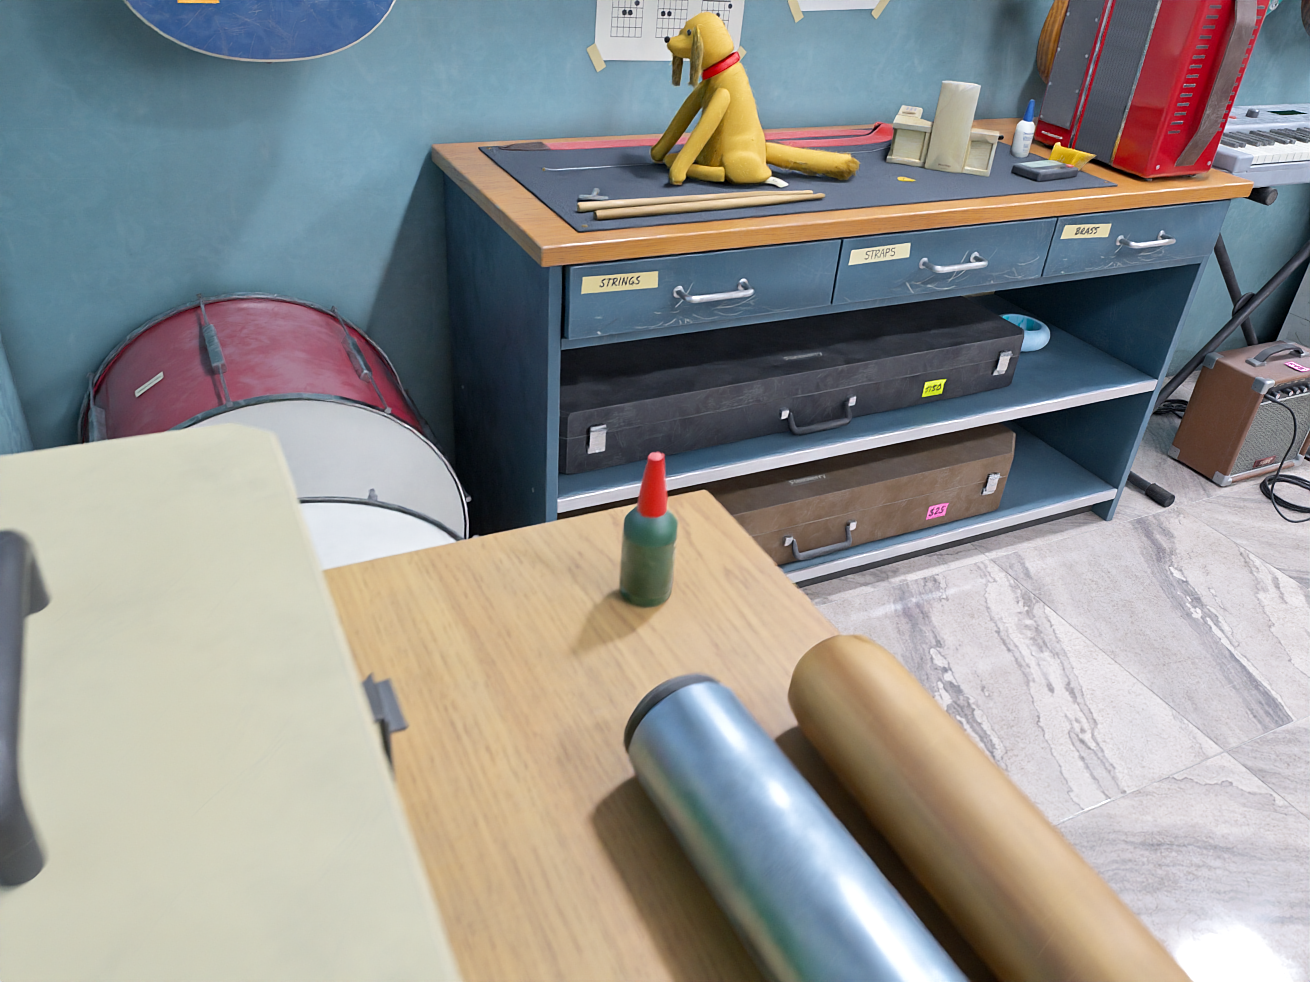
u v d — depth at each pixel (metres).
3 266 1.574
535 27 1.747
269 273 1.758
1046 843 0.432
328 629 0.363
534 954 0.439
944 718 0.493
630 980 0.432
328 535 1.035
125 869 0.275
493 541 0.695
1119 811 1.629
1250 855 1.572
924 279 1.697
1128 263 1.908
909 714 0.490
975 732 1.757
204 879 0.274
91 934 0.259
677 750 0.472
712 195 1.552
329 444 1.498
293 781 0.304
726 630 0.632
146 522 0.409
